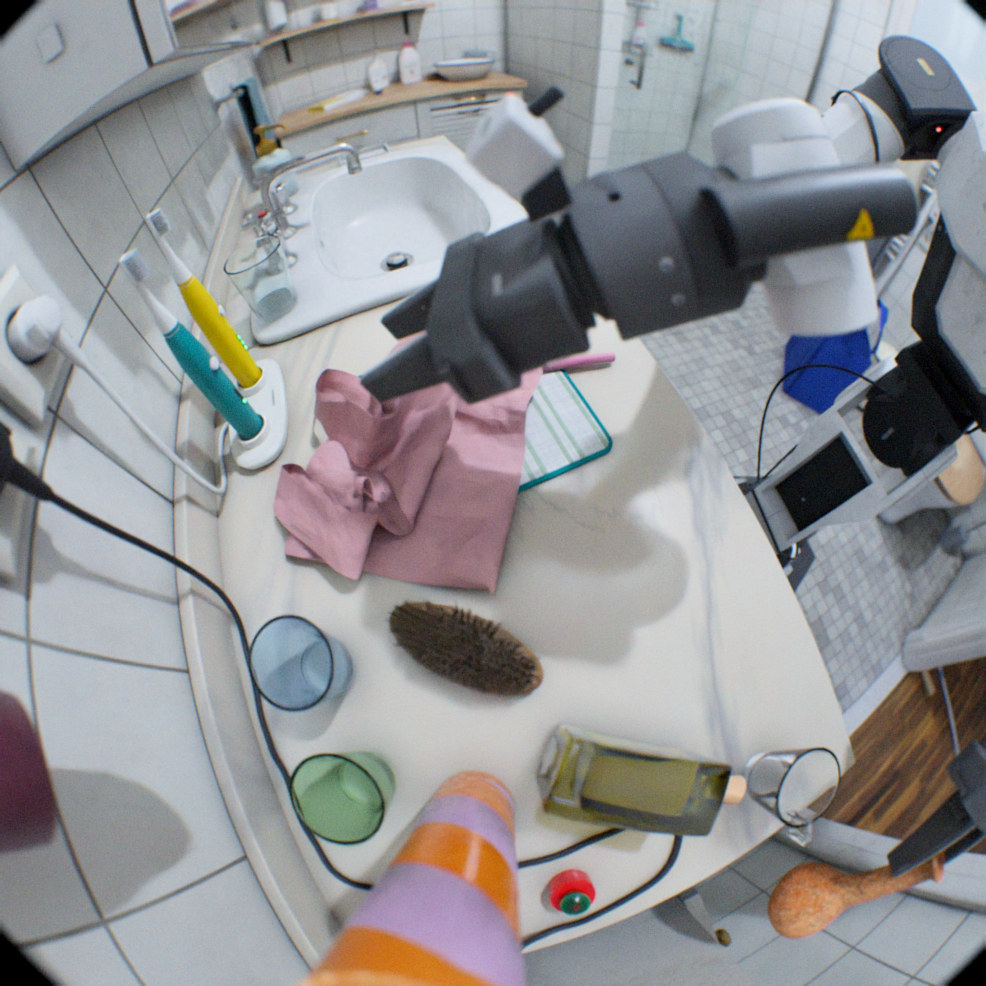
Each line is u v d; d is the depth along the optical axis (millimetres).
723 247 137
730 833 221
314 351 436
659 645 298
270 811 221
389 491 349
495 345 189
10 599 97
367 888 206
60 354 156
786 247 114
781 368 1531
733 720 267
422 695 287
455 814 166
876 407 391
